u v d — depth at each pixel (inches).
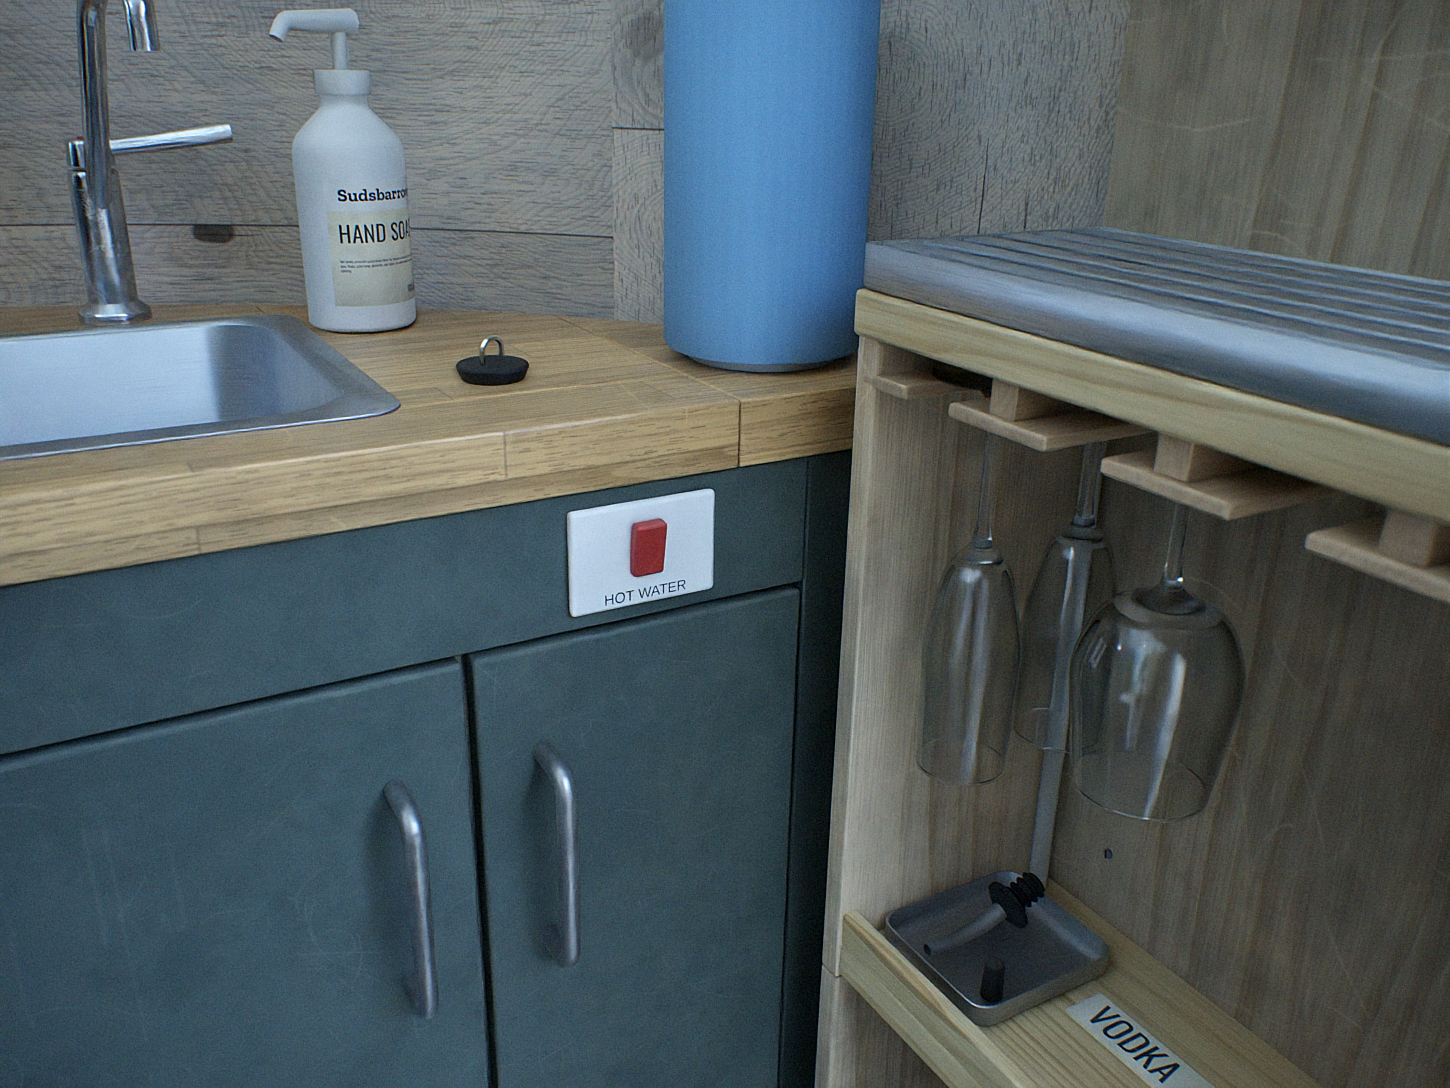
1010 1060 24.69
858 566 25.72
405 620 23.63
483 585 24.23
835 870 28.63
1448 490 14.52
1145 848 28.62
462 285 35.10
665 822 28.49
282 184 34.36
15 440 30.04
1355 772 23.53
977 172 29.30
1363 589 22.74
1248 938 26.44
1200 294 18.93
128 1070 23.73
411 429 23.18
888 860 29.04
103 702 21.29
